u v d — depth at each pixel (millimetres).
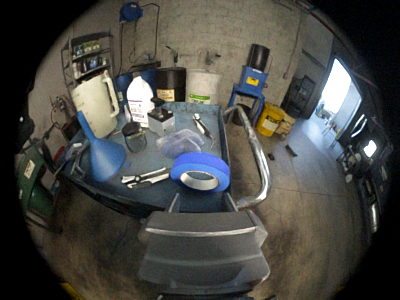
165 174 279
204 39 1138
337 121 6114
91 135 189
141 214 496
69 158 218
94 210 752
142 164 301
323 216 926
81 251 368
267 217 991
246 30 851
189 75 1228
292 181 1329
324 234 722
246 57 1273
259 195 195
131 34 897
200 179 295
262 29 737
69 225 468
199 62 1513
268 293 397
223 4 470
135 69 1625
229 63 1440
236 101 2004
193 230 71
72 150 215
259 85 1285
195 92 1363
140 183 252
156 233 67
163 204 240
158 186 267
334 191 1249
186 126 435
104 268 394
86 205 744
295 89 2709
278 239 820
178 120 458
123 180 247
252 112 2099
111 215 792
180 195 261
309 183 1334
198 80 1223
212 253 54
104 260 458
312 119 4542
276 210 1043
